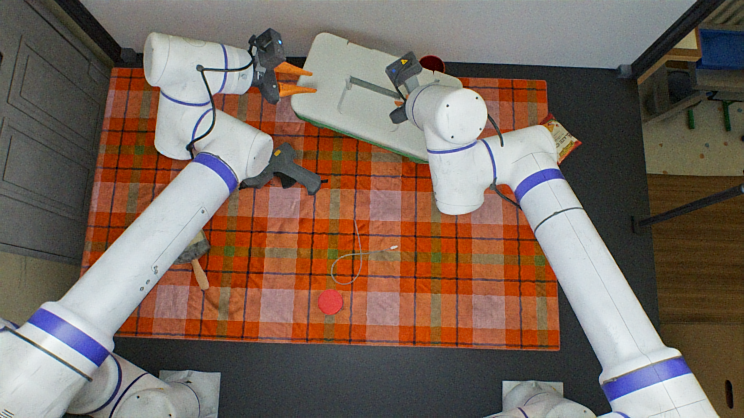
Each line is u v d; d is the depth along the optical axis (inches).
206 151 35.59
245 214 60.74
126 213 60.58
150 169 61.80
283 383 56.68
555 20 55.59
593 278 29.76
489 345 57.83
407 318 58.36
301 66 65.05
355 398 56.44
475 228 60.74
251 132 37.12
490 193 61.69
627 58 62.93
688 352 64.97
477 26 57.34
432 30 58.46
